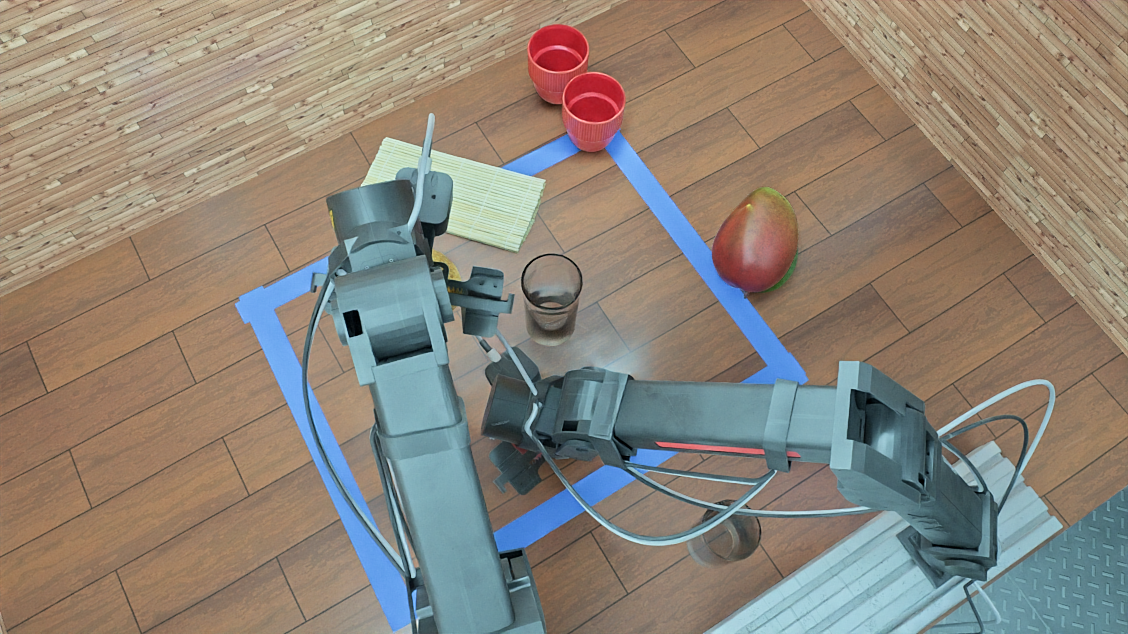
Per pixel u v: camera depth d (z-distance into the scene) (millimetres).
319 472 1024
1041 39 979
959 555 823
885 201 1181
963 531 769
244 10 939
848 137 1222
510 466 906
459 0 1111
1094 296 1095
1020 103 1049
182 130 1037
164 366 1073
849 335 1102
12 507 1003
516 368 884
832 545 998
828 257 1146
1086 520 1917
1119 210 998
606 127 1119
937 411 1063
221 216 1158
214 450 1032
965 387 1076
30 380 1064
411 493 538
